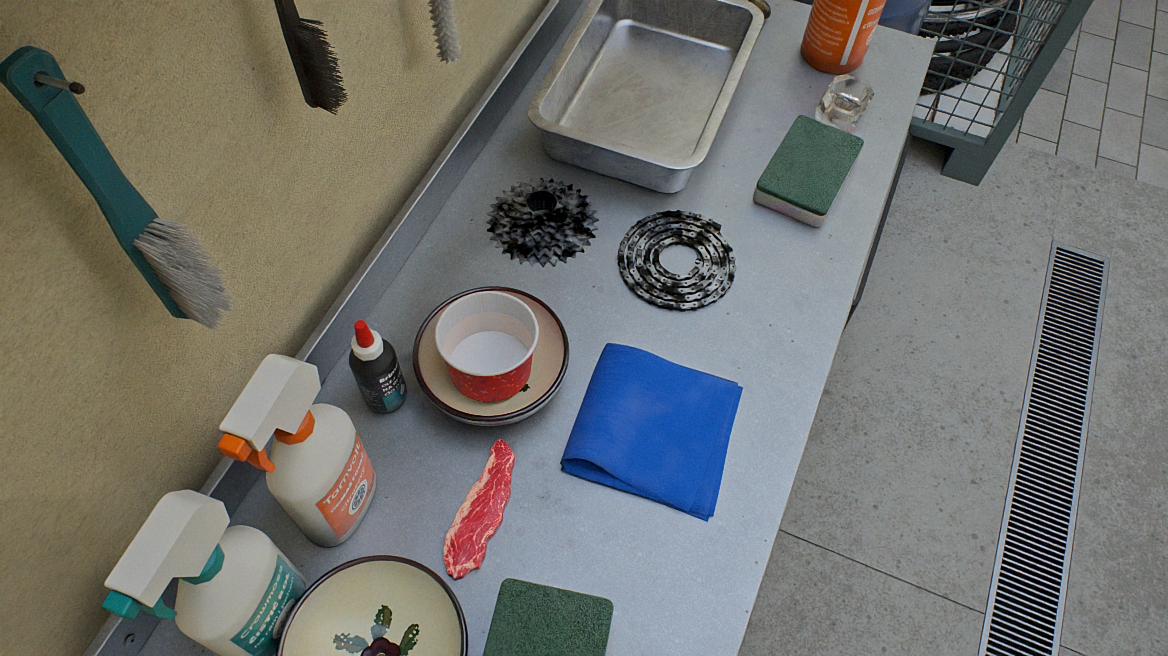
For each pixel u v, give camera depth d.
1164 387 1.905
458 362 0.881
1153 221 2.159
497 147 1.081
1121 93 2.409
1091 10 2.600
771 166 1.034
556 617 0.724
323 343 0.868
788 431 0.882
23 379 0.577
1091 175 2.237
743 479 0.853
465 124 1.018
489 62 1.107
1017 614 1.636
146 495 0.752
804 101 1.138
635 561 0.807
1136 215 2.168
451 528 0.810
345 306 0.884
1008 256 2.089
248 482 0.826
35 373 0.585
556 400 0.894
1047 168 2.246
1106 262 2.086
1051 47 1.840
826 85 1.155
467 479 0.846
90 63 0.536
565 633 0.717
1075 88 2.416
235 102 0.676
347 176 0.877
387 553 0.805
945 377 1.906
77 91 0.448
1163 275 2.069
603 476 0.845
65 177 0.550
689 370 0.908
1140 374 1.921
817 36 1.134
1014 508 1.765
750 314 0.957
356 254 0.955
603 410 0.857
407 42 0.893
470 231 1.010
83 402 0.638
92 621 0.744
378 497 0.834
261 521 0.819
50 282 0.569
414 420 0.878
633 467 0.847
